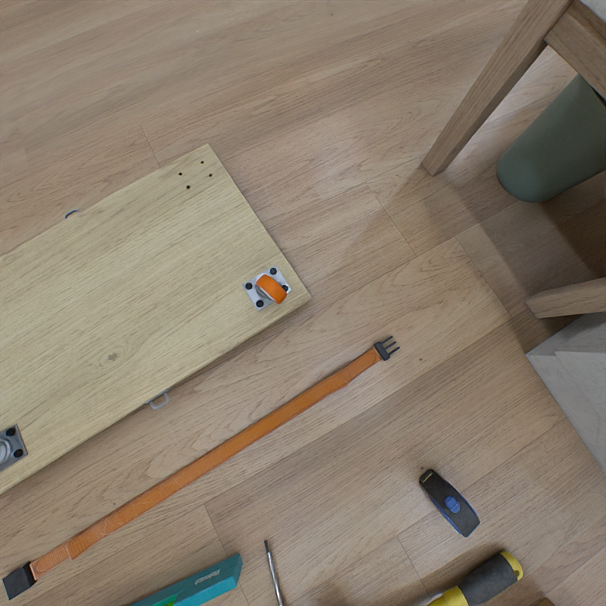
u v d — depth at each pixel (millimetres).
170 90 548
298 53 572
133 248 422
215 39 583
